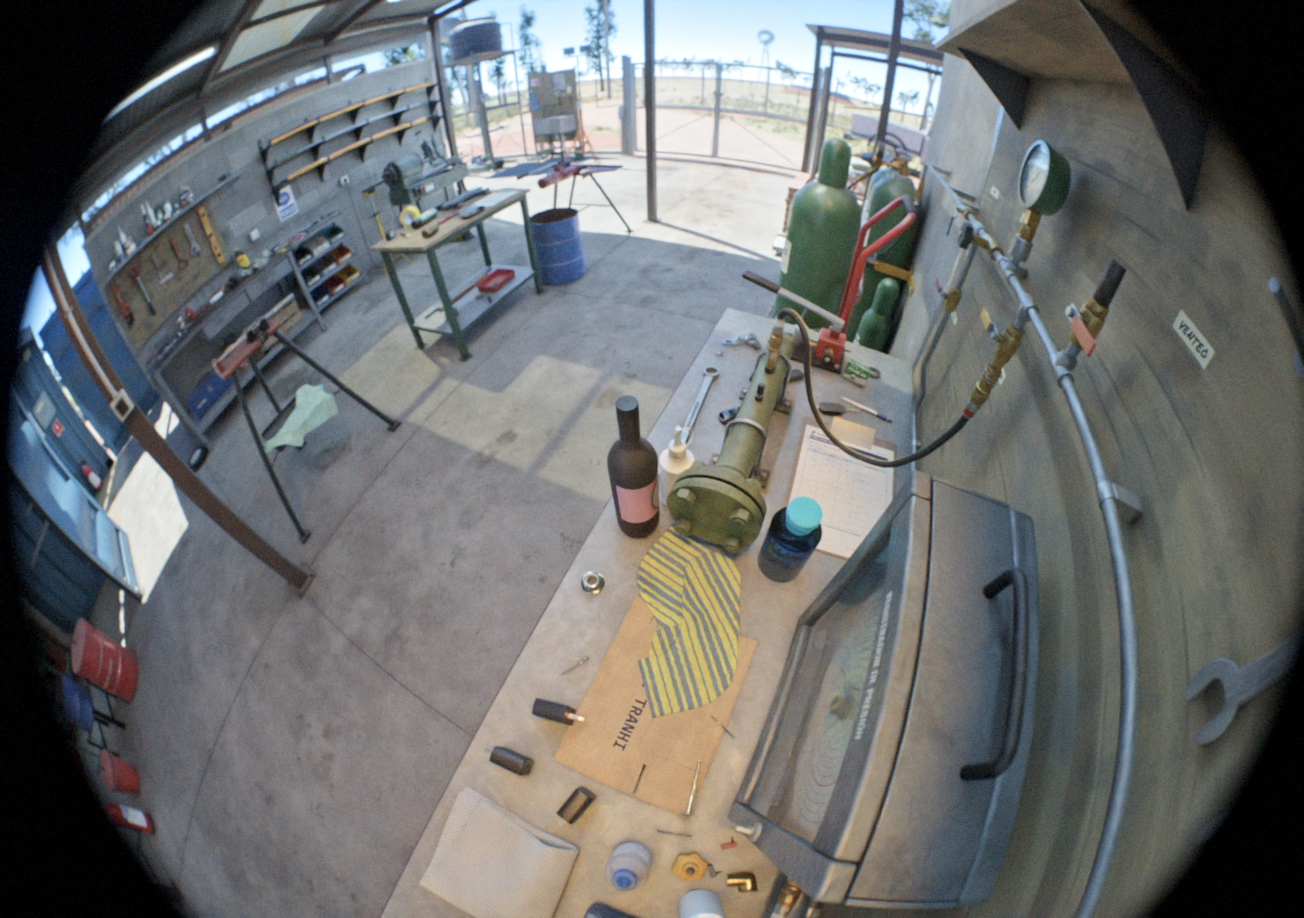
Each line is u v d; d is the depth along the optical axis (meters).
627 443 0.577
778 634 0.639
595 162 5.641
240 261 2.073
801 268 1.179
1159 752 0.079
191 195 1.246
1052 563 0.288
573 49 4.204
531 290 2.974
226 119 1.241
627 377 2.314
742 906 0.370
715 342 1.101
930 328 0.943
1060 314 0.340
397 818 0.960
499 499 1.823
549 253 2.786
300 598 1.453
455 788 0.470
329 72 1.823
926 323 1.096
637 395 2.224
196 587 1.379
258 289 2.074
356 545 1.650
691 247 3.418
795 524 0.578
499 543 1.689
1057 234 0.336
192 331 1.597
